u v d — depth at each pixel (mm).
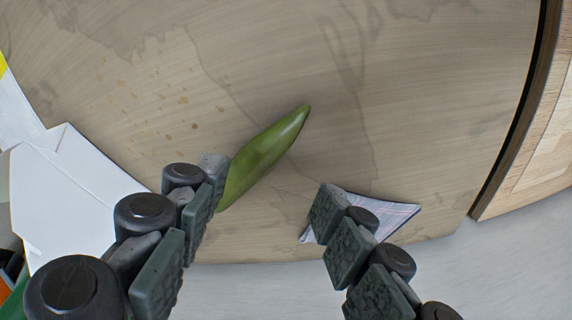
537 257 222
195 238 51
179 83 165
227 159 88
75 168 172
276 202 262
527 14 102
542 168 229
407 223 295
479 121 177
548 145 199
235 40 144
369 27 134
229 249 357
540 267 207
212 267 416
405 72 154
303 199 257
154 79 161
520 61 130
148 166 229
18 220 95
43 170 136
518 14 105
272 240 327
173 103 177
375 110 178
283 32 140
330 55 150
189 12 129
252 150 175
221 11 130
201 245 355
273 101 176
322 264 373
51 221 124
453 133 188
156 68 155
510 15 107
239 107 180
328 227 81
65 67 145
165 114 184
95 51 140
